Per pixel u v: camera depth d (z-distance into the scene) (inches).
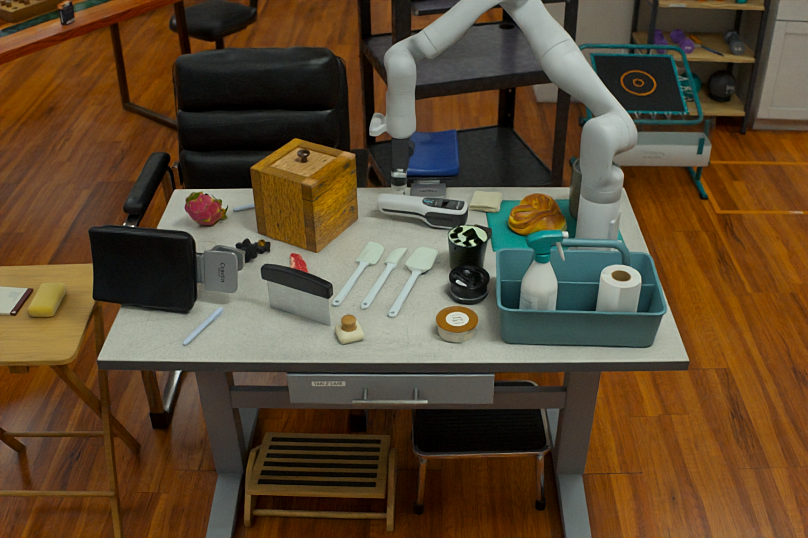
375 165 140.56
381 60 127.51
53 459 98.31
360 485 88.16
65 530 89.75
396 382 68.99
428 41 77.99
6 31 134.06
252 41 211.01
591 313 66.62
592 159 73.21
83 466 97.48
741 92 171.66
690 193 147.06
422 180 90.87
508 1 76.22
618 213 76.68
